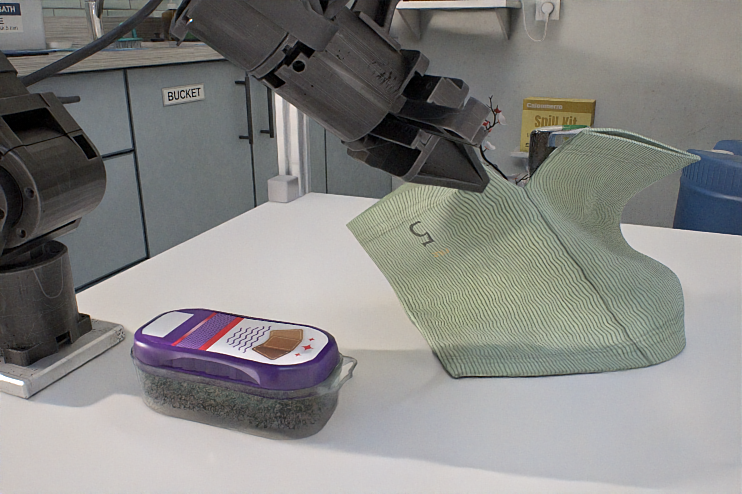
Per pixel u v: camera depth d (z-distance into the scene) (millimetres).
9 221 329
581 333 407
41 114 363
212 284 511
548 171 403
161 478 290
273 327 344
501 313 432
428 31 2418
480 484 286
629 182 450
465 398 352
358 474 293
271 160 1787
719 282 507
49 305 371
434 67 2452
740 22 1995
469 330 423
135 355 336
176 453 308
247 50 291
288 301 478
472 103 275
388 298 483
